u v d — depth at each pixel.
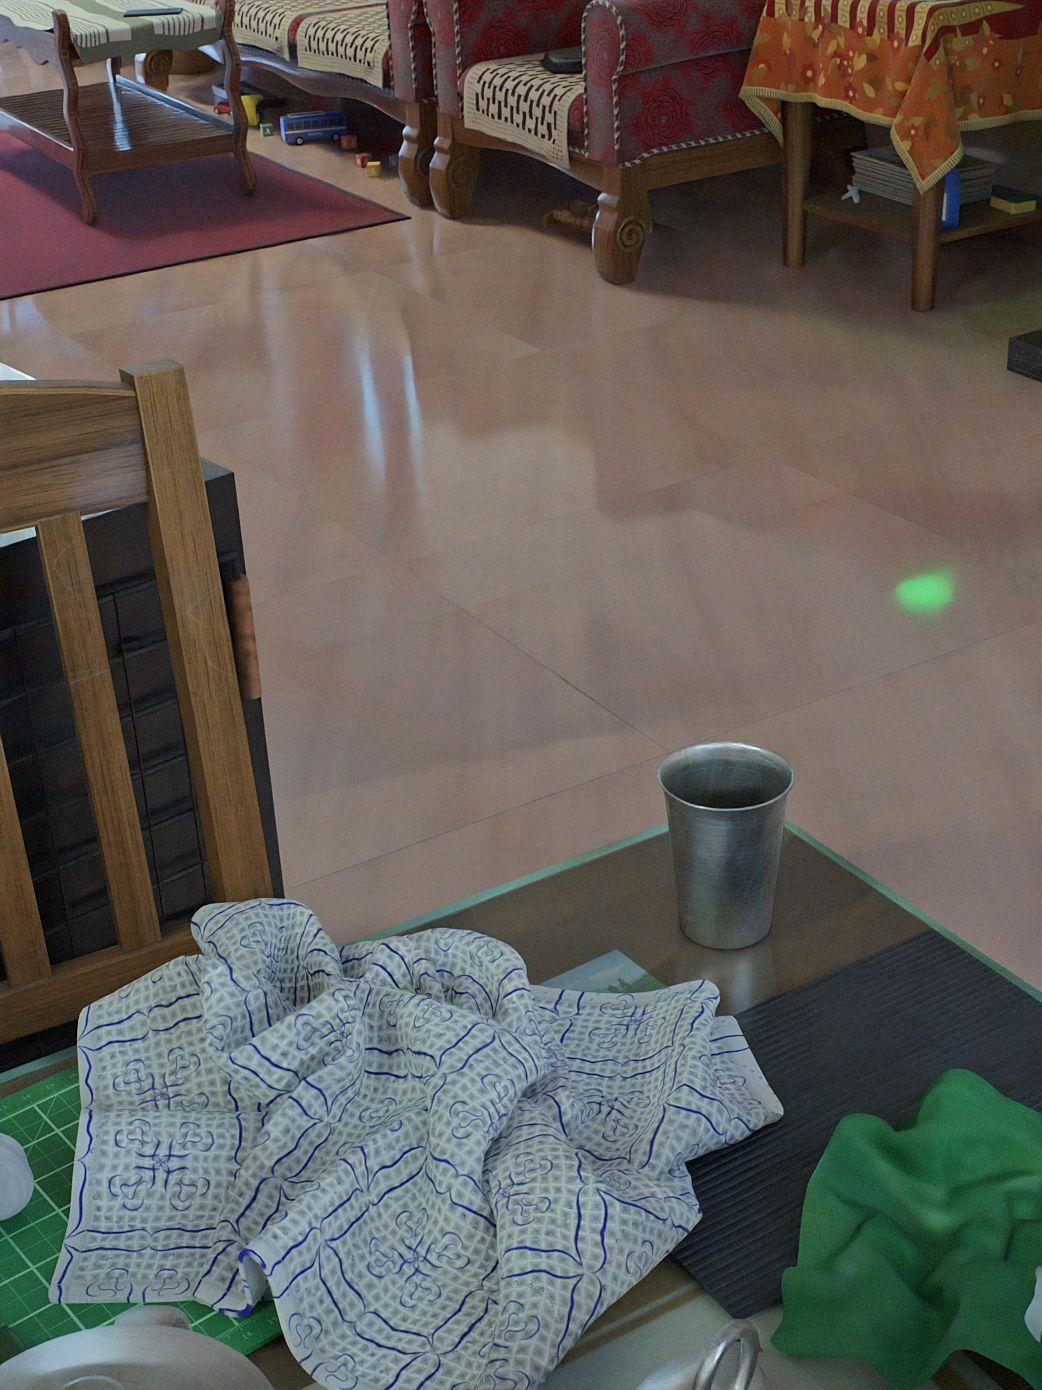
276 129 6.471
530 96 4.868
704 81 4.682
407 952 0.999
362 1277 0.855
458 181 5.324
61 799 1.501
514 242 5.148
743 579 3.280
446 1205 0.865
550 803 2.682
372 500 3.652
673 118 4.673
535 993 1.039
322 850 2.603
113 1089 0.976
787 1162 0.919
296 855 2.595
